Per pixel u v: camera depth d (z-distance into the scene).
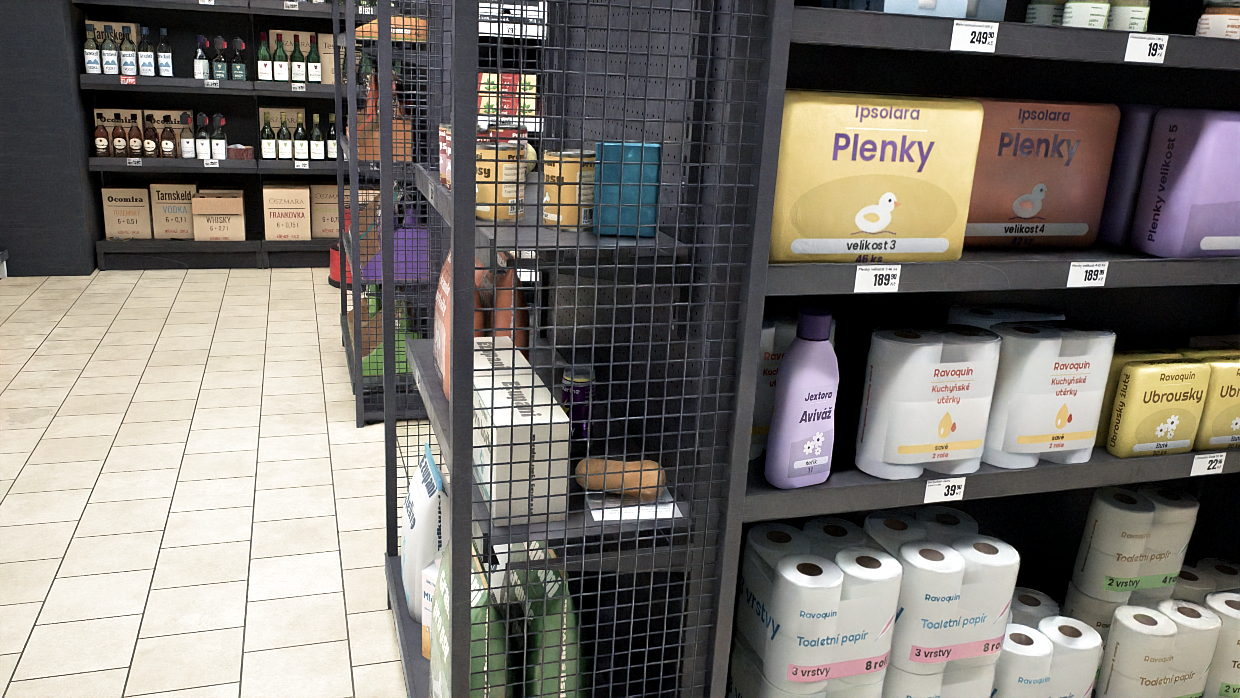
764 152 1.195
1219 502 2.320
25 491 2.784
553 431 1.299
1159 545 1.830
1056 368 1.557
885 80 1.718
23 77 4.860
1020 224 1.609
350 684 2.028
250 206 5.847
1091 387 1.591
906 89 1.736
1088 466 1.607
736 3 1.163
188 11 5.453
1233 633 1.832
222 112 5.653
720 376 1.283
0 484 2.818
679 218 1.344
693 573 1.376
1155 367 1.630
